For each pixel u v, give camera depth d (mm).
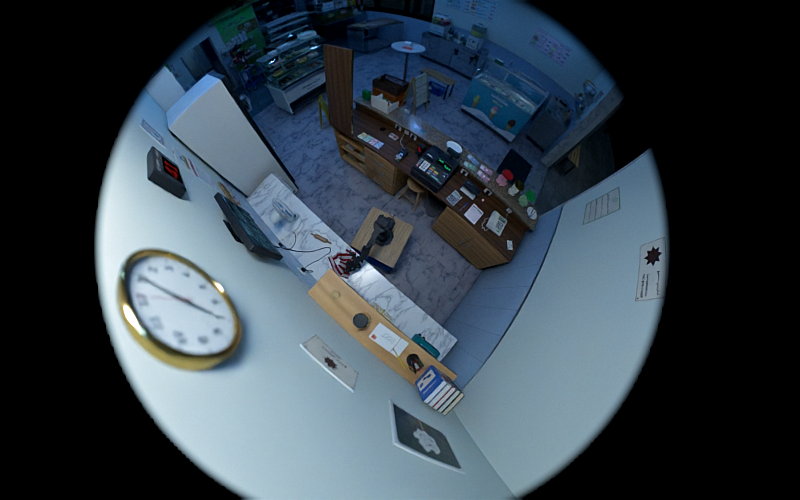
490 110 2743
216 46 1984
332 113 1846
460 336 1715
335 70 1297
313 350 572
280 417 242
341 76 1327
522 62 2560
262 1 1668
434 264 2492
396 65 3687
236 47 2142
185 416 100
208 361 198
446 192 1858
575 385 418
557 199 2830
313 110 3172
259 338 409
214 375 207
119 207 163
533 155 3064
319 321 872
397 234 1849
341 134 2326
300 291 1029
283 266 1152
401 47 2285
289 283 985
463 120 3176
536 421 449
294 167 2820
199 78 4382
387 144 1990
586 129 1742
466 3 1907
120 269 117
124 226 172
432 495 195
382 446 331
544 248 1392
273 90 2617
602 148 3583
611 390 231
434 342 1523
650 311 222
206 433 106
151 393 75
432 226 2452
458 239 2202
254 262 791
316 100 3259
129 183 219
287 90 2536
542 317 927
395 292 1622
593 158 3325
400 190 2736
